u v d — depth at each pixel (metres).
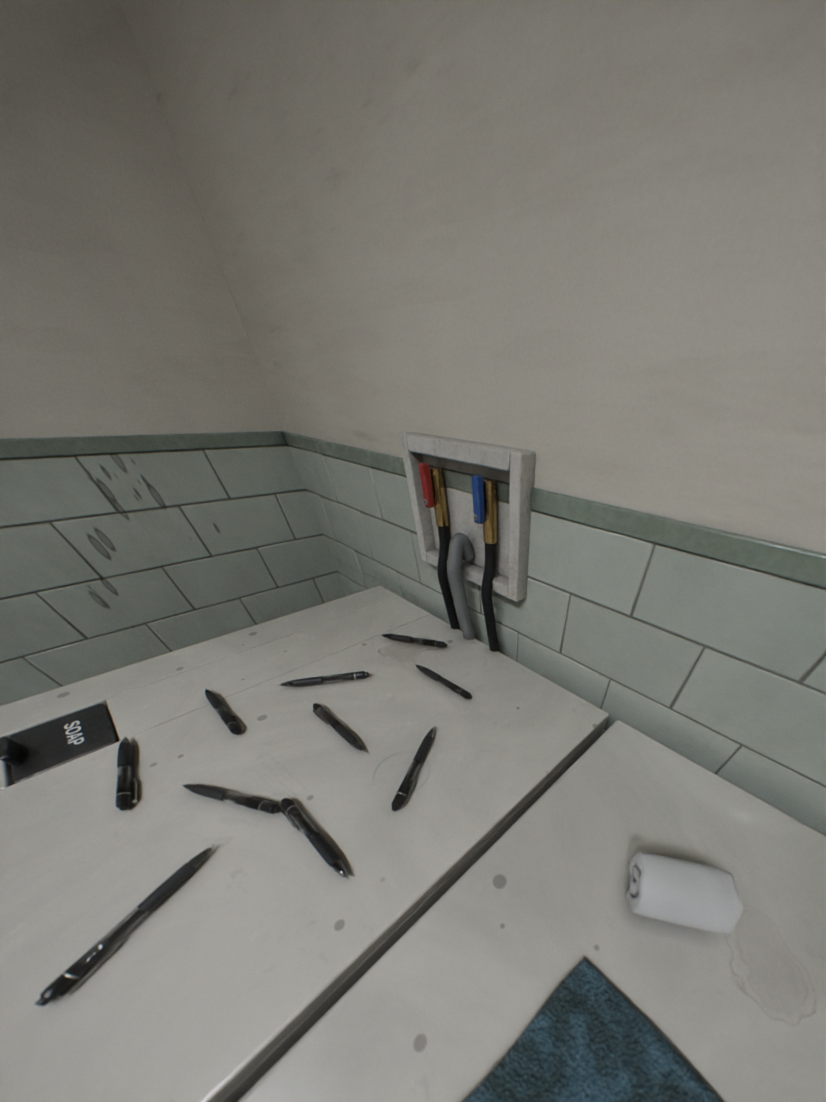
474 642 0.620
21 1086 0.217
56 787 0.373
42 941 0.273
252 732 0.442
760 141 0.191
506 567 0.505
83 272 0.496
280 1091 0.220
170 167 0.503
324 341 0.510
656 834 0.360
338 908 0.298
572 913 0.302
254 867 0.320
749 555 0.294
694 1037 0.246
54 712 0.454
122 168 0.479
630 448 0.317
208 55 0.385
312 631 0.626
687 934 0.294
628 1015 0.250
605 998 0.256
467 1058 0.234
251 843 0.336
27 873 0.309
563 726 0.472
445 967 0.270
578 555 0.412
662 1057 0.235
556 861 0.335
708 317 0.240
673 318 0.252
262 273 0.519
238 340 0.634
